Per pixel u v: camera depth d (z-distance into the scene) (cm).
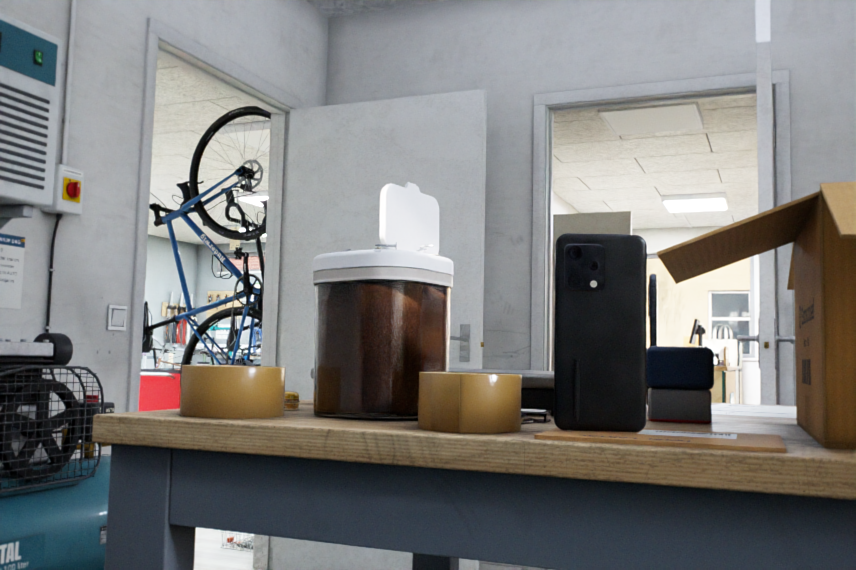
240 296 427.1
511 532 65.1
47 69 215.2
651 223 1012.4
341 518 70.6
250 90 359.4
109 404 240.2
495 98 382.1
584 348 69.9
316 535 71.4
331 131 375.2
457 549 66.6
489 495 66.0
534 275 366.4
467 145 350.0
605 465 61.5
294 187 379.8
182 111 587.7
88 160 272.0
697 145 647.0
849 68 327.9
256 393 79.7
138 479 78.6
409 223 85.7
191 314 437.6
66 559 209.6
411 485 68.5
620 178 769.1
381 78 405.1
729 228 67.2
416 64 398.7
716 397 705.0
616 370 69.7
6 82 203.9
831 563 56.7
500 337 371.1
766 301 246.0
